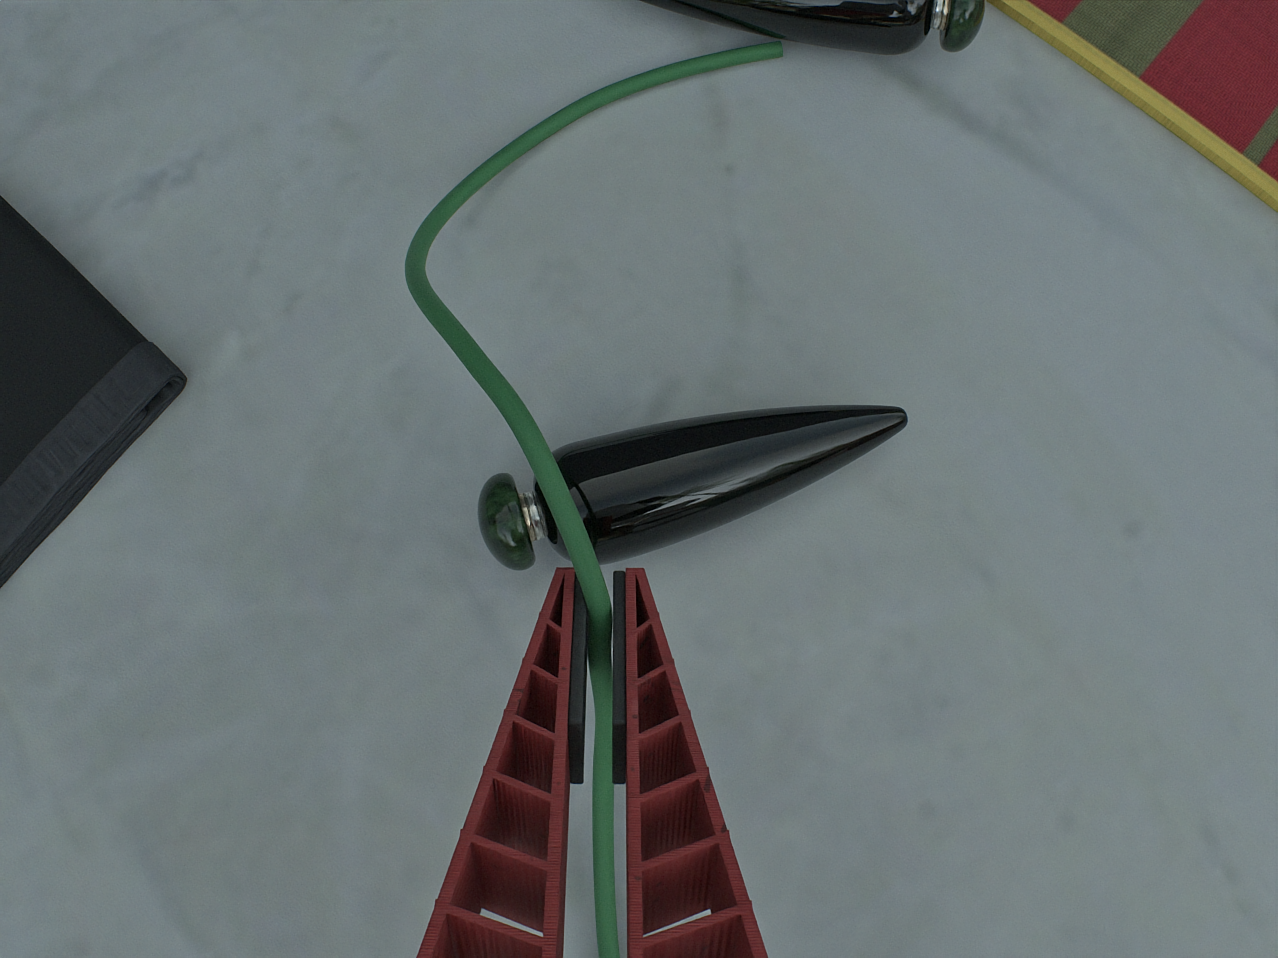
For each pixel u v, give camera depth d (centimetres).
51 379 20.3
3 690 19.6
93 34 23.8
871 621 19.6
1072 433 20.5
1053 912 18.1
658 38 23.2
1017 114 22.5
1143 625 19.4
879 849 18.5
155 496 20.6
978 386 20.8
